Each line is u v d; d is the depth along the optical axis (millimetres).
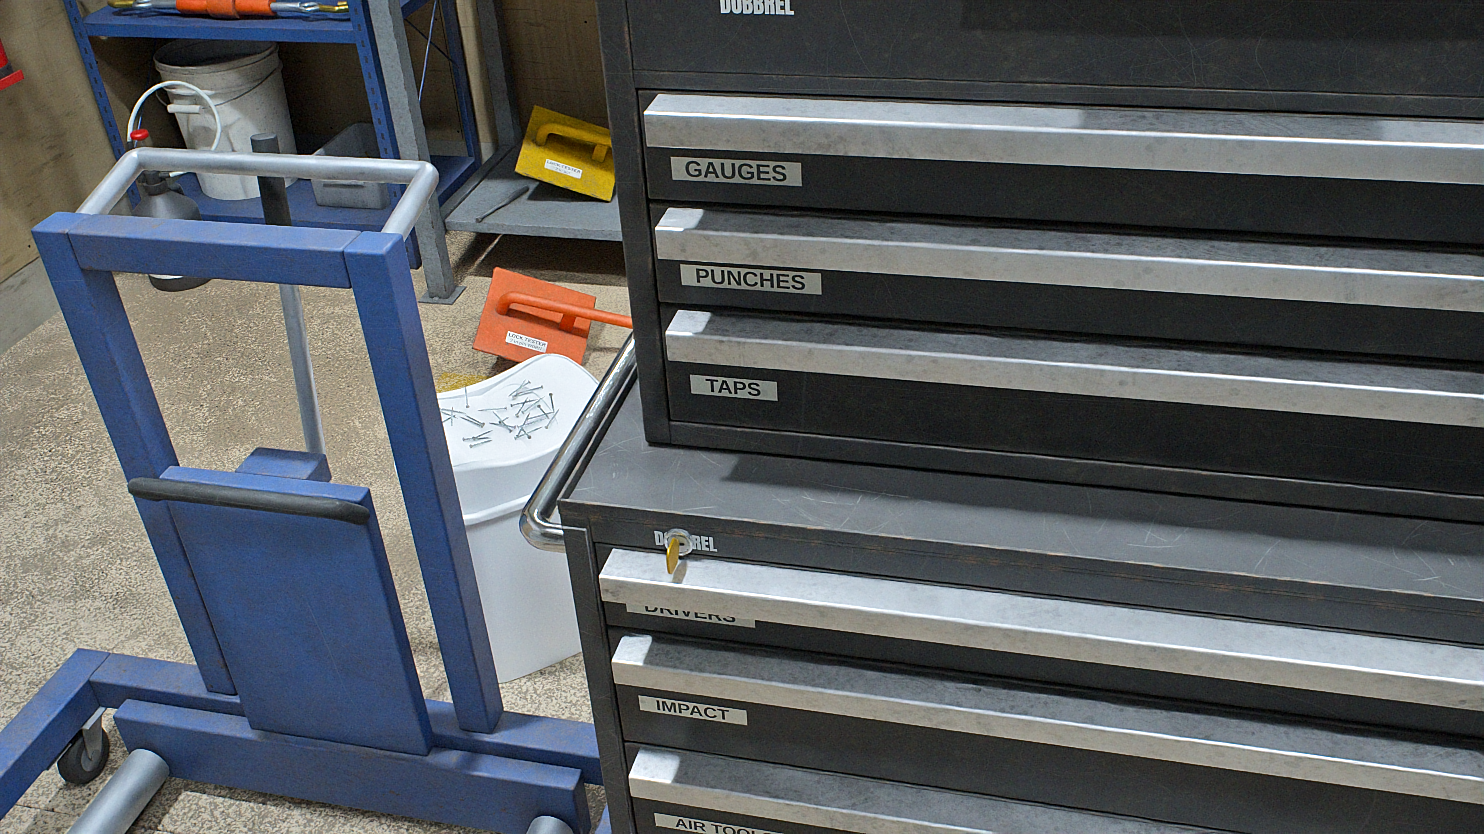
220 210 3532
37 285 3284
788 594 972
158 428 1729
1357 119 806
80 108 3370
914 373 939
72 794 2042
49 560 2524
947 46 840
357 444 2796
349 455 2764
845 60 861
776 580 985
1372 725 950
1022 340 935
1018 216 892
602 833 1713
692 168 929
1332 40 785
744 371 1014
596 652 1090
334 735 1890
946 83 854
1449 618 883
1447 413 861
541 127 3255
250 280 1514
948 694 999
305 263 1482
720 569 999
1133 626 926
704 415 1046
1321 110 809
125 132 3537
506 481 1975
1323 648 899
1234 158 803
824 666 1030
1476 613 876
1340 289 832
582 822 1857
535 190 3361
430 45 3622
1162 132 806
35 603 2422
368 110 3779
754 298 976
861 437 1026
